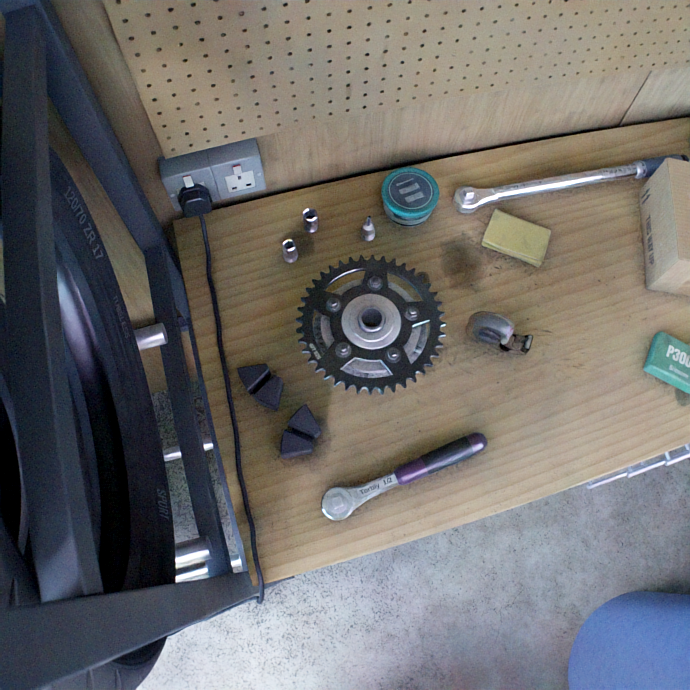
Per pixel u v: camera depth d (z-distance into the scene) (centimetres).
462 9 69.4
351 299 83.2
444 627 156.4
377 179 99.0
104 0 53.9
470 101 90.3
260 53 67.6
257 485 81.5
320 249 94.1
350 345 80.9
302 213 96.2
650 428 86.8
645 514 168.9
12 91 44.1
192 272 91.8
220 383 86.1
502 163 101.5
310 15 64.3
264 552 78.5
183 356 88.8
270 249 93.7
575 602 159.8
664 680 106.0
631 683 117.7
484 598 159.5
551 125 102.4
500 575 161.7
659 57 87.8
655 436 86.4
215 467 168.2
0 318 73.2
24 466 34.3
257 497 81.0
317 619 155.7
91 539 35.5
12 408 73.8
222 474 110.1
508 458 84.4
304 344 88.7
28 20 47.0
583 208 99.3
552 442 85.4
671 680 103.7
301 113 79.9
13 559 31.1
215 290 90.9
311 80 74.5
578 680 145.2
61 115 61.8
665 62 89.8
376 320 85.0
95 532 68.1
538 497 82.7
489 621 157.4
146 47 61.3
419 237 95.6
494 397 87.3
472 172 100.5
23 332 37.2
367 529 80.2
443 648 154.5
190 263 92.3
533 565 163.0
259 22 63.1
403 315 82.8
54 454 34.7
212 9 59.5
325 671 151.2
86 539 34.7
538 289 93.6
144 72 64.5
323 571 160.2
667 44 85.0
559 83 91.4
